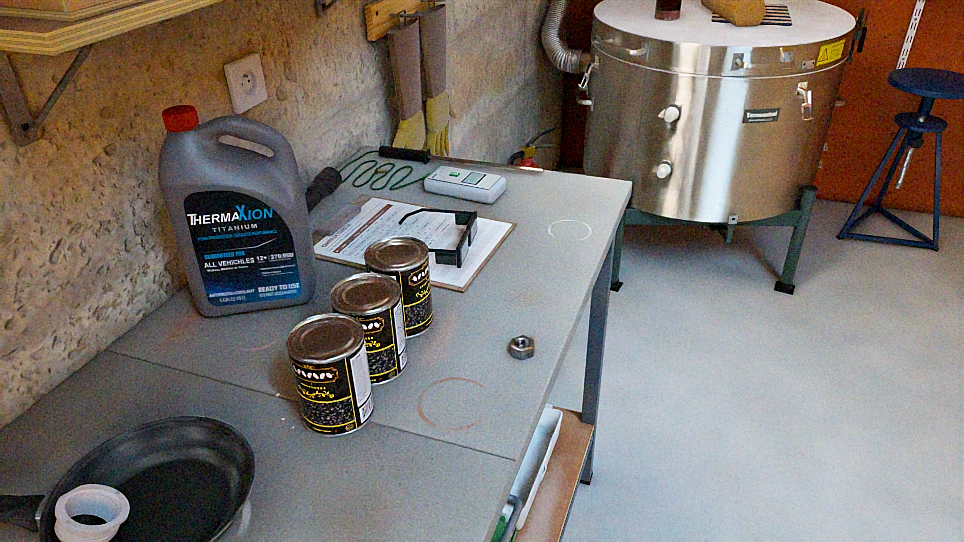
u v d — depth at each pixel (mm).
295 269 975
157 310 1018
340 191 1340
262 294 985
